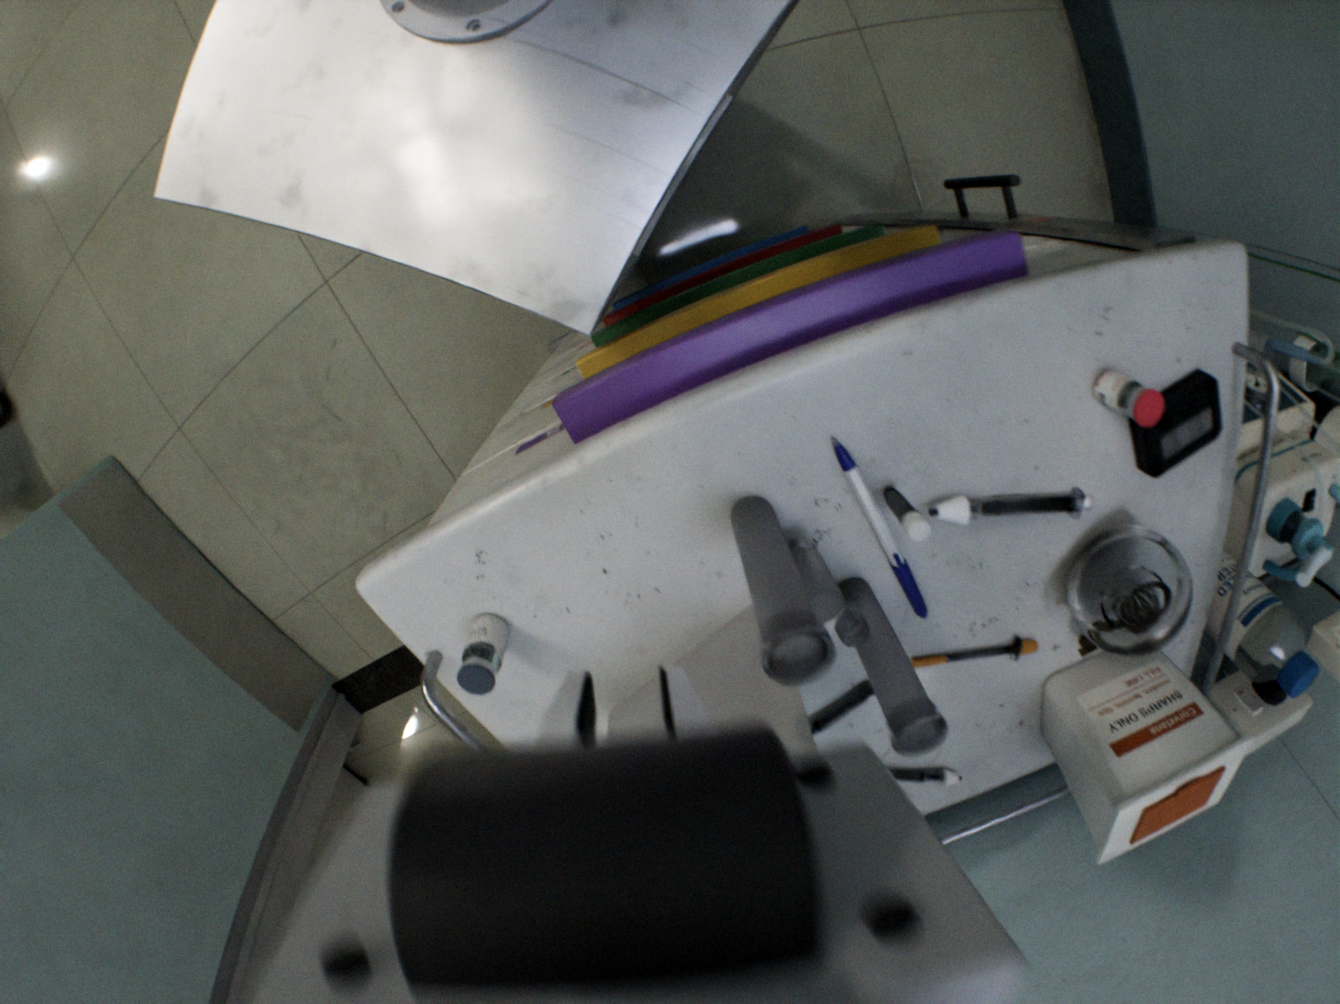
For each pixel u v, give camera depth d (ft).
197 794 3.130
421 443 3.733
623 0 0.632
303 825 4.137
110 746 2.538
